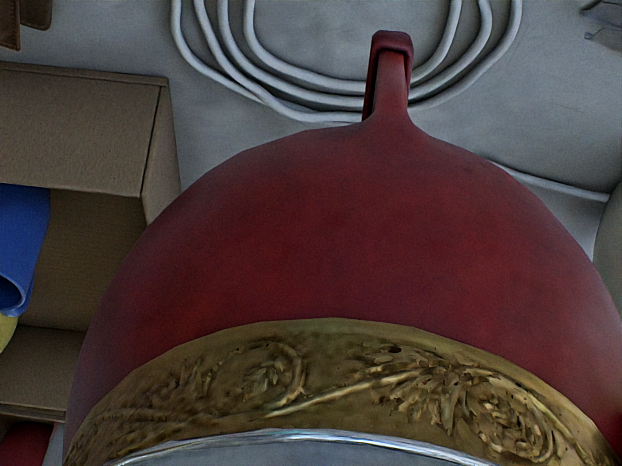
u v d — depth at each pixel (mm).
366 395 98
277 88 535
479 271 115
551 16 476
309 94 538
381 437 89
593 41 462
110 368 121
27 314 821
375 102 154
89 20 509
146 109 532
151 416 104
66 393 812
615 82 512
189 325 115
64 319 822
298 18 494
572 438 105
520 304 115
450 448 94
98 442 109
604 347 122
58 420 833
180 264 122
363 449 88
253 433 90
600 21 469
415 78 517
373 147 131
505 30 487
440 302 111
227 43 506
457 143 571
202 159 610
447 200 123
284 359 104
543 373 111
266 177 129
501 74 516
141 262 130
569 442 105
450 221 120
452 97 527
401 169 127
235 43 511
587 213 622
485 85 525
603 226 574
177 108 567
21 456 1034
